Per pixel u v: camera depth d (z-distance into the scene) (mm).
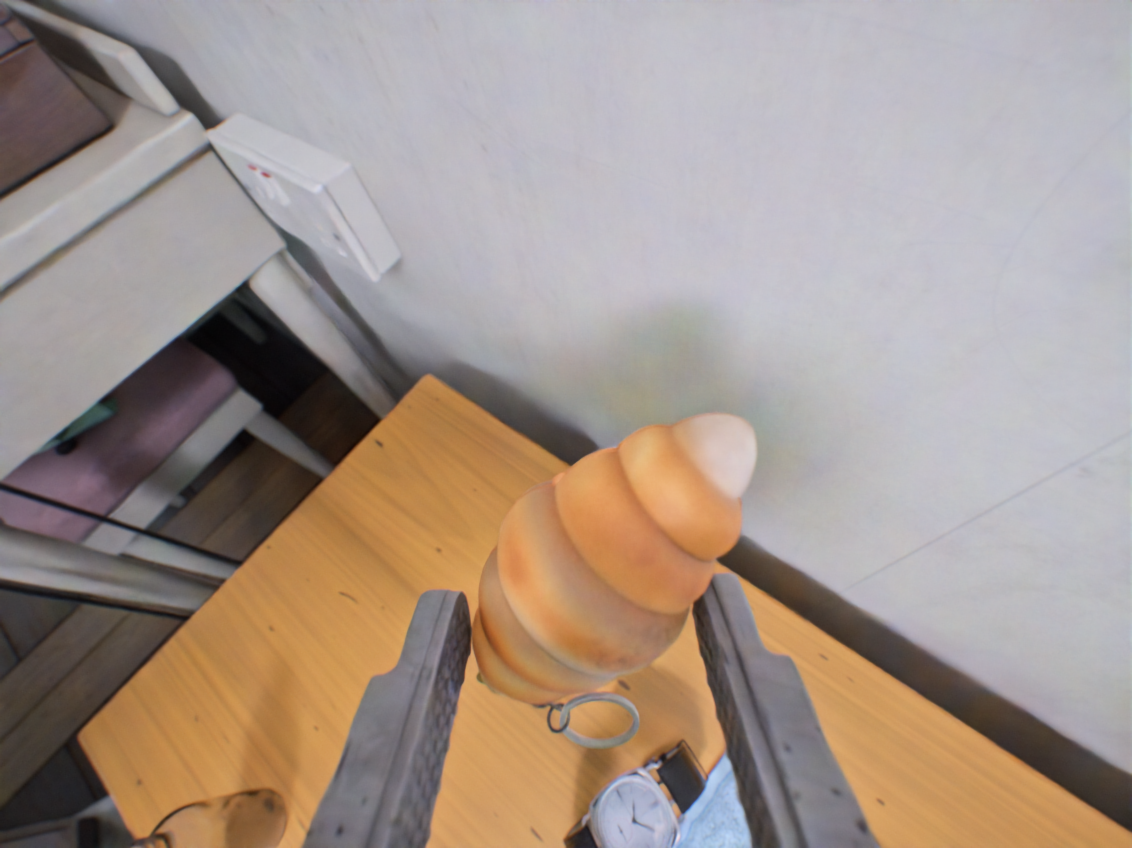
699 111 161
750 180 168
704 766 305
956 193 134
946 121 123
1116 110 104
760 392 255
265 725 351
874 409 214
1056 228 126
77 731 919
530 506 115
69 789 875
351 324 775
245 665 372
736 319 224
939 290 157
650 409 349
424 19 204
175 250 438
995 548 233
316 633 376
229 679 369
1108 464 166
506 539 115
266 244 496
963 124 122
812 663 322
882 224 152
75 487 618
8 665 998
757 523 384
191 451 719
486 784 316
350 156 339
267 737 347
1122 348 137
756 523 385
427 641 116
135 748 356
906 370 188
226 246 469
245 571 408
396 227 382
